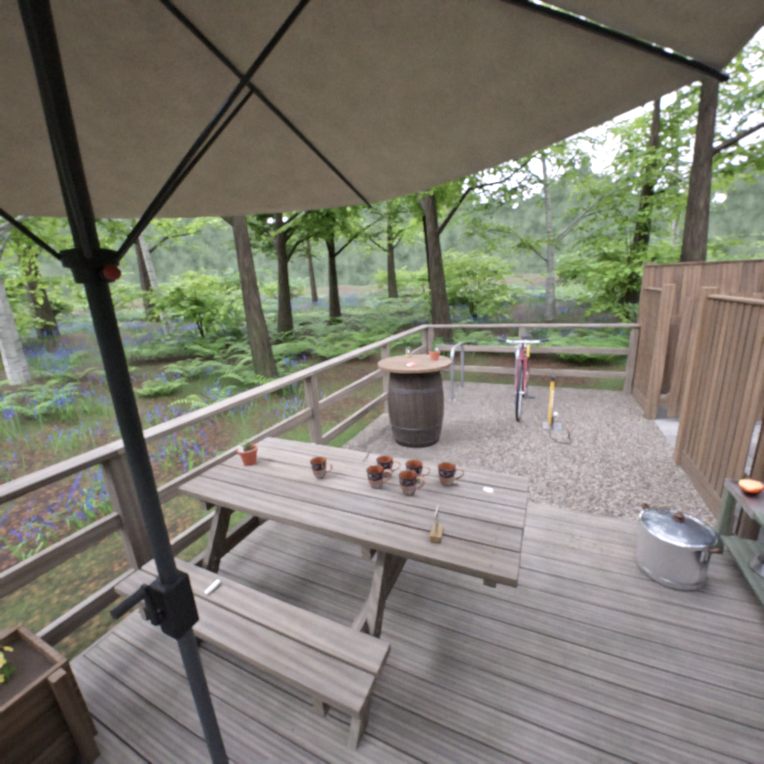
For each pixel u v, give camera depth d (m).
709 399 2.769
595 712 1.437
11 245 8.478
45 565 1.576
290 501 1.750
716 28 0.516
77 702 1.303
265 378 6.485
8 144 0.957
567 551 2.323
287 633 1.388
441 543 1.405
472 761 1.312
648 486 2.968
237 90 0.573
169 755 1.375
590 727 1.388
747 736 1.309
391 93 0.834
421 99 0.832
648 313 4.629
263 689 1.607
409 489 1.719
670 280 4.791
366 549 1.479
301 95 0.913
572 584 2.068
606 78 0.686
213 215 1.488
